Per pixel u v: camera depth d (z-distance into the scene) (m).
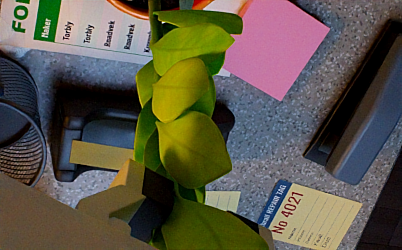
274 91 0.570
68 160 0.496
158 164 0.216
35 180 0.448
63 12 0.502
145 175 0.179
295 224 0.654
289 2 0.538
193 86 0.183
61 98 0.511
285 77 0.567
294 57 0.561
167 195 0.177
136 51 0.531
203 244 0.159
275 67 0.560
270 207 0.636
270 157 0.612
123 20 0.517
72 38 0.512
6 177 0.131
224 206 0.621
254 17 0.535
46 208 0.128
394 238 1.989
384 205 1.920
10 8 0.489
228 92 0.572
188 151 0.178
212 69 0.253
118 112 0.516
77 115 0.484
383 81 0.562
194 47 0.214
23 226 0.121
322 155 0.622
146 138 0.229
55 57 0.516
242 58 0.548
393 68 0.559
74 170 0.502
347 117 0.609
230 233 0.164
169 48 0.232
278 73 0.564
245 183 0.617
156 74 0.240
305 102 0.597
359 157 0.575
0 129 0.526
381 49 0.585
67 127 0.485
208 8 0.533
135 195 0.168
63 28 0.507
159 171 0.204
